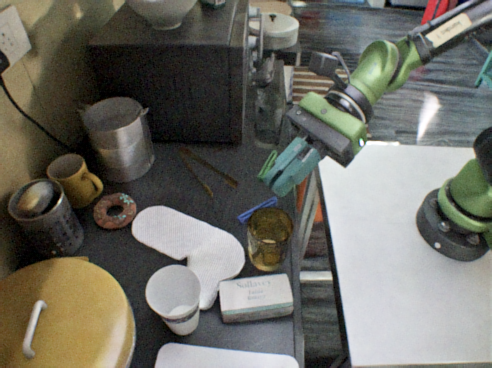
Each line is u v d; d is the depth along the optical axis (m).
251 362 0.514
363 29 3.485
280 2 1.526
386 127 2.304
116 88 0.779
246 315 0.558
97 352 0.444
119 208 0.746
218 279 0.628
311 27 3.468
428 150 0.899
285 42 1.264
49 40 0.712
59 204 0.591
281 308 0.557
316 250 1.634
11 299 0.489
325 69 0.382
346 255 0.676
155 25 0.740
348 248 0.688
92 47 0.706
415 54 0.419
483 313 0.584
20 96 0.632
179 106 0.809
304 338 1.345
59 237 0.617
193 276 0.518
